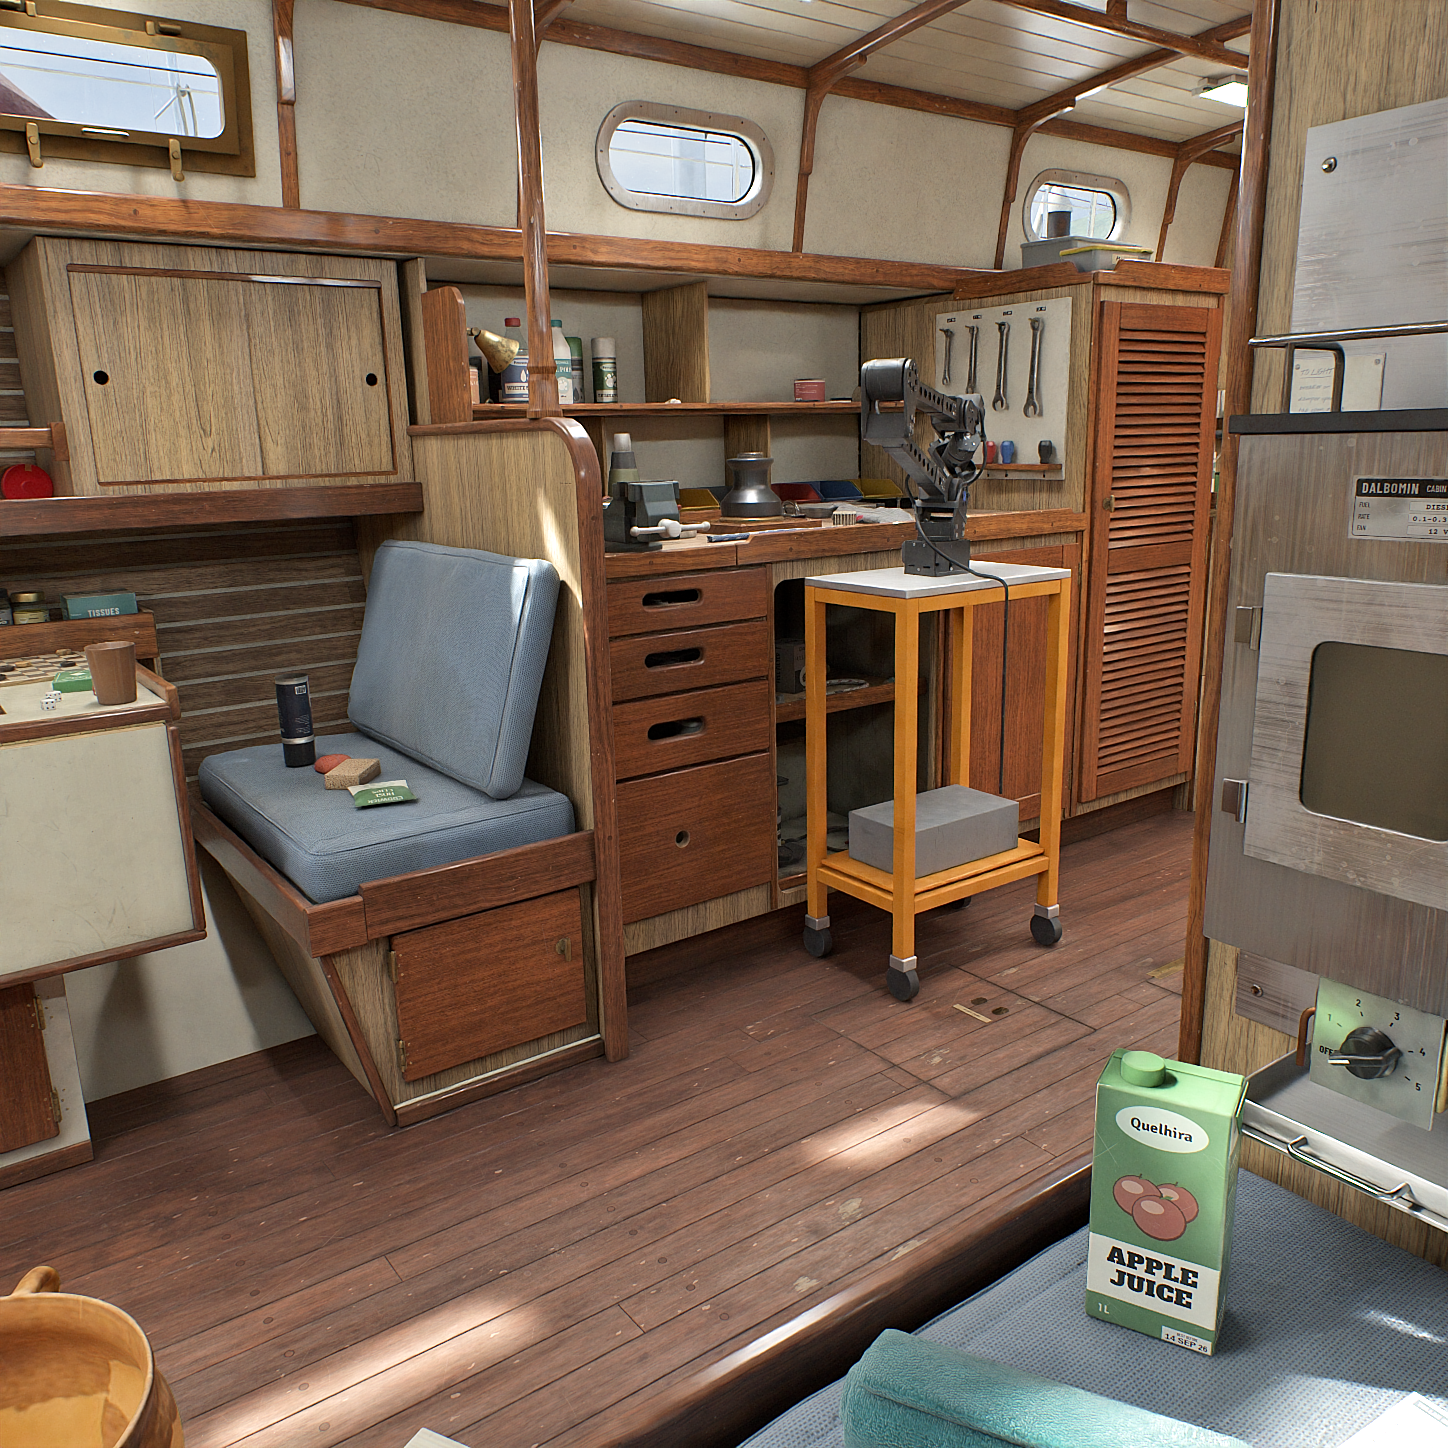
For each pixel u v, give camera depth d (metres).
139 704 1.771
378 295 2.517
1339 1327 0.865
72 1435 1.191
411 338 2.416
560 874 2.033
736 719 2.380
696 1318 1.517
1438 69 0.854
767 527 2.525
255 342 2.246
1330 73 0.912
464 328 2.237
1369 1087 0.815
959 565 2.314
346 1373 1.442
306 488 2.298
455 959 1.961
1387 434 0.714
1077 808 3.124
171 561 2.563
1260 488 0.783
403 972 1.910
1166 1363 0.837
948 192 3.045
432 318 2.321
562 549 2.005
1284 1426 0.784
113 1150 1.915
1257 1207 1.002
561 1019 2.107
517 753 1.999
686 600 2.395
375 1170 1.844
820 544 2.424
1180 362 3.214
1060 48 2.692
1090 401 2.859
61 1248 1.682
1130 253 2.895
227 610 2.614
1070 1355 0.847
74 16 1.884
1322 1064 0.840
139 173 2.008
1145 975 2.433
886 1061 2.126
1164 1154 0.824
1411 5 0.861
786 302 3.269
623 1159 1.856
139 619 2.316
